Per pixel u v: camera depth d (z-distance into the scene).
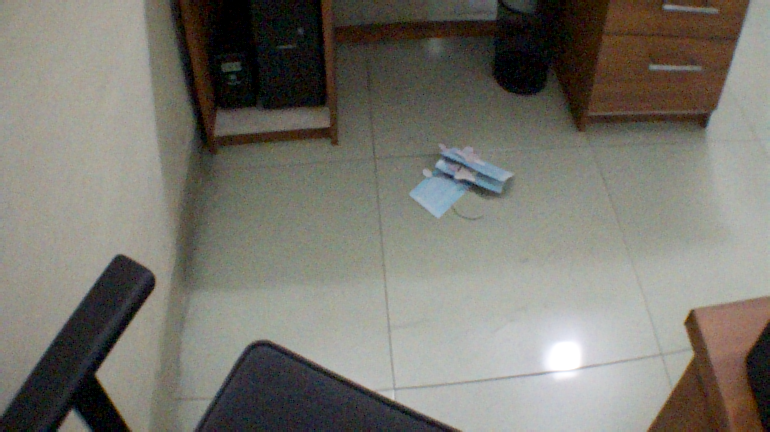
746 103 1.875
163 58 1.380
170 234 1.395
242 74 1.641
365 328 1.390
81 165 0.907
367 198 1.619
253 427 0.748
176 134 1.484
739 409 0.445
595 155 1.715
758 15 2.231
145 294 0.631
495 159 1.703
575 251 1.513
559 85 1.898
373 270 1.484
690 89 1.665
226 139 1.727
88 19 0.933
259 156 1.714
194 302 1.427
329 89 1.612
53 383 0.551
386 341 1.370
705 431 0.496
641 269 1.477
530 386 1.298
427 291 1.448
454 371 1.323
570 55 1.787
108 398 0.643
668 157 1.713
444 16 2.119
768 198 1.616
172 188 1.431
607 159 1.706
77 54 0.892
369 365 1.334
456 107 1.830
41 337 0.733
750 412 0.443
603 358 1.332
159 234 1.310
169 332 1.299
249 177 1.666
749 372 0.450
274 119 1.699
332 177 1.664
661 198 1.617
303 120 1.695
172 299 1.343
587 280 1.460
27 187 0.723
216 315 1.407
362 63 1.958
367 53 1.989
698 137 1.767
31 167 0.736
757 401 0.437
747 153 1.729
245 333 1.380
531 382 1.303
